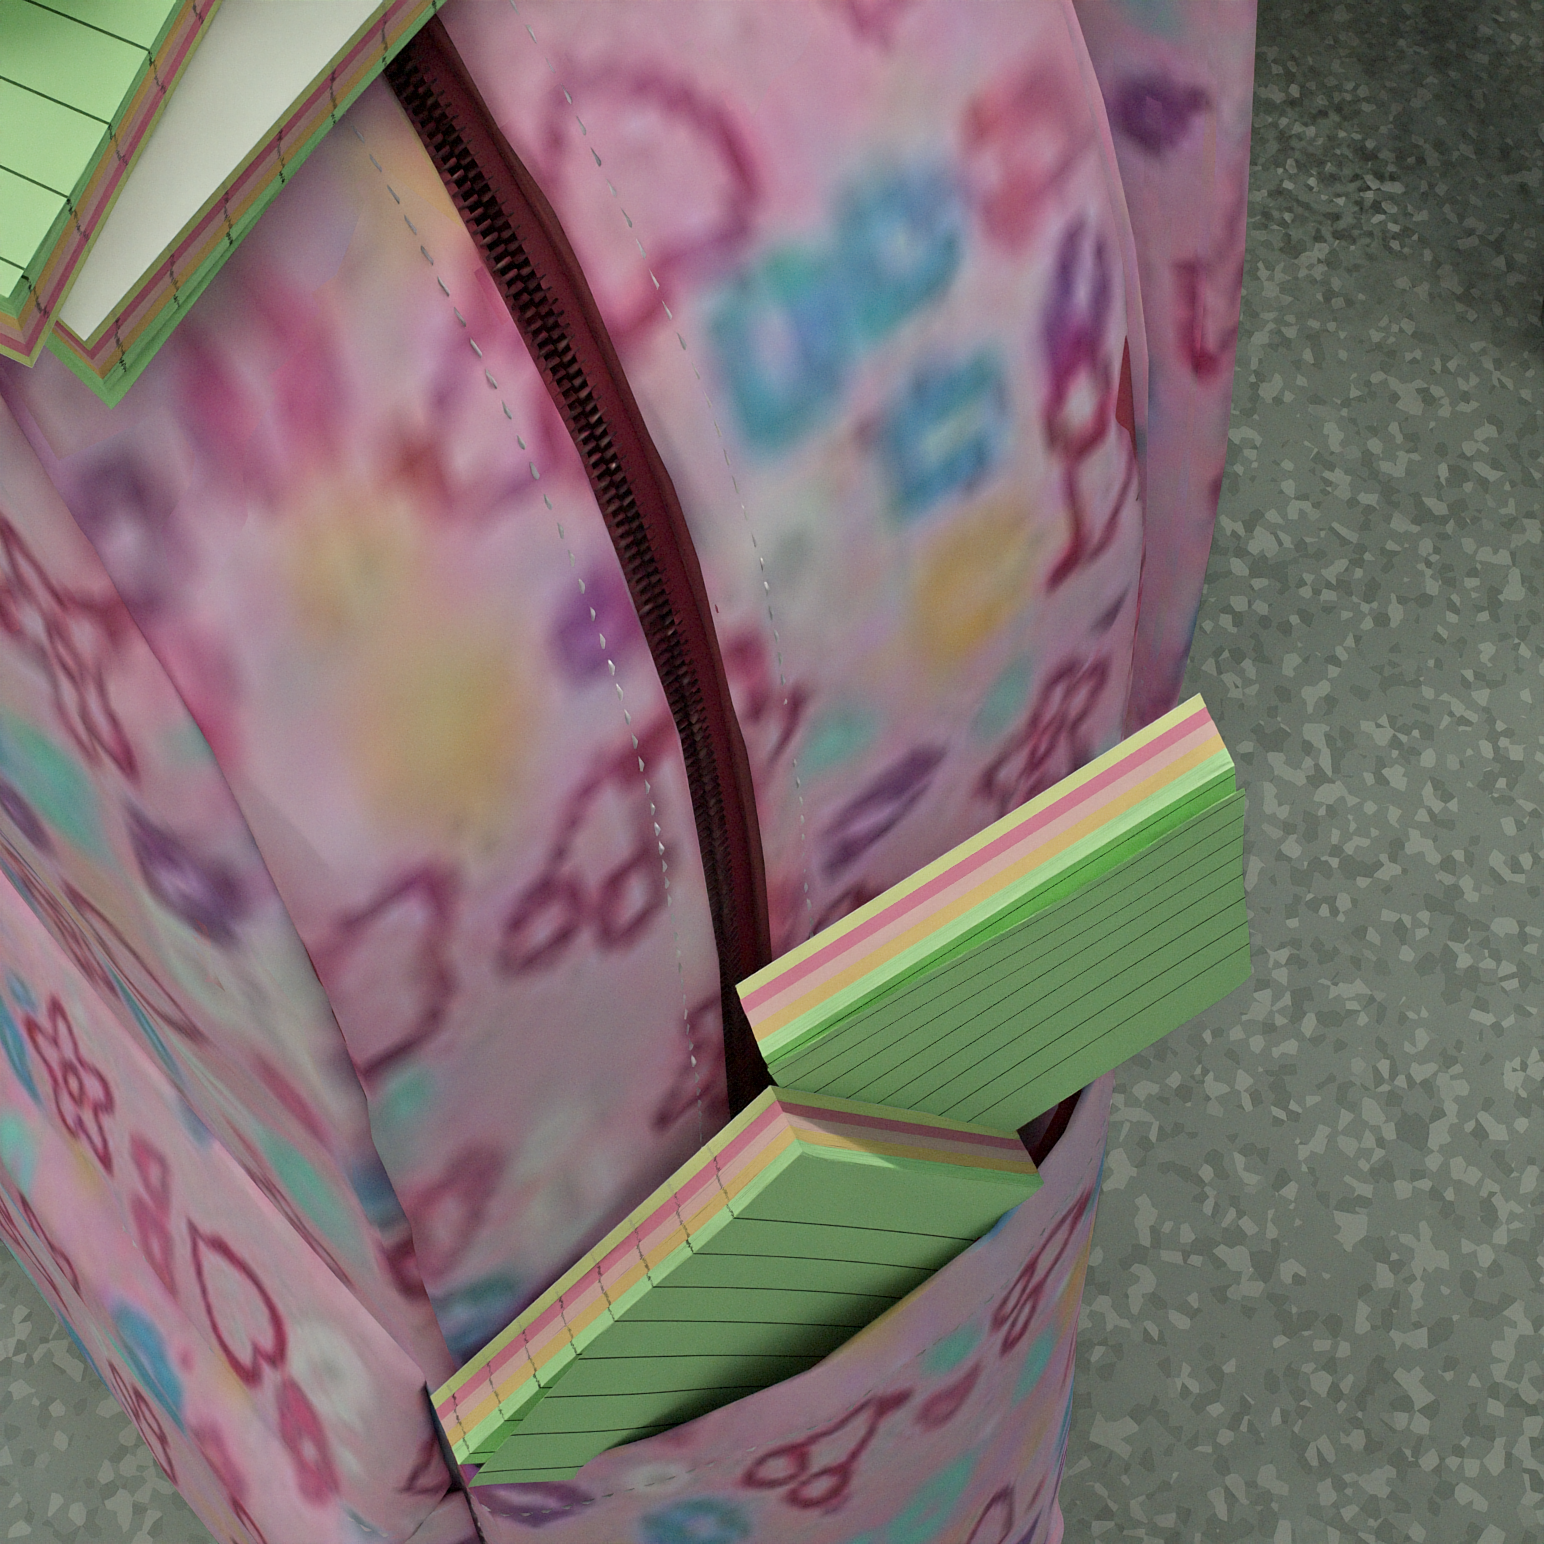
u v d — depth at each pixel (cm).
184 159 24.4
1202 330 39.2
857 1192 35.8
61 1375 62.2
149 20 23.7
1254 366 77.8
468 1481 39.5
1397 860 68.1
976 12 29.5
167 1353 43.5
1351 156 82.6
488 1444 36.5
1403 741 70.2
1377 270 79.7
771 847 32.7
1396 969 66.4
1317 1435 59.7
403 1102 31.4
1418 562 73.4
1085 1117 40.8
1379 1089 64.5
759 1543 42.4
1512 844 68.2
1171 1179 63.6
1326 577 73.3
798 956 33.8
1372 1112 64.2
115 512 26.1
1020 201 30.4
